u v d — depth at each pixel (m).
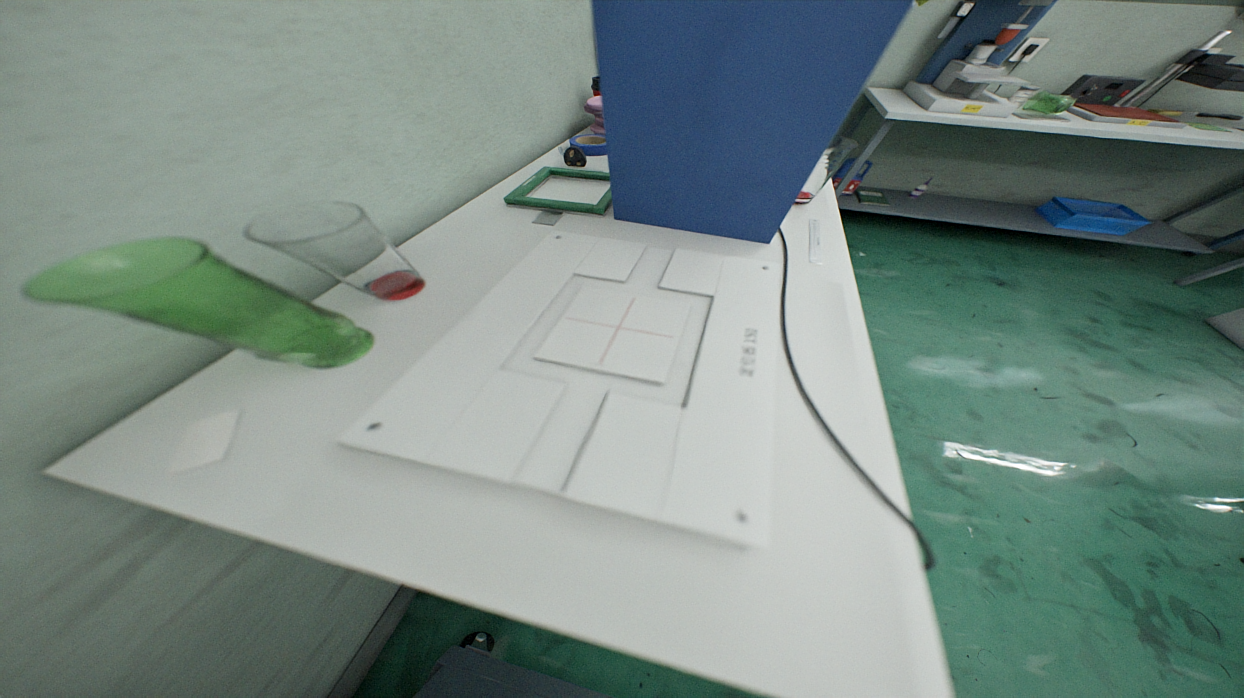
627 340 0.302
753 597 0.188
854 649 0.174
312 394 0.270
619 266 0.383
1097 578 0.808
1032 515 0.904
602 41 0.282
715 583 0.192
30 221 0.197
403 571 0.191
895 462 0.246
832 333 0.339
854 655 0.172
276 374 0.282
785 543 0.207
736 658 0.170
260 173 0.286
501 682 0.556
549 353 0.288
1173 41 1.249
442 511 0.213
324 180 0.333
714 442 0.236
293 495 0.217
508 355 0.288
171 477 0.222
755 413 0.254
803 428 0.263
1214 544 0.869
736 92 0.292
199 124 0.246
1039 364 1.291
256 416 0.255
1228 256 1.932
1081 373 1.266
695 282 0.367
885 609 0.186
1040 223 1.771
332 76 0.313
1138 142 1.565
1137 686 0.680
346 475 0.227
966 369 1.261
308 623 0.485
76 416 0.234
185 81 0.234
